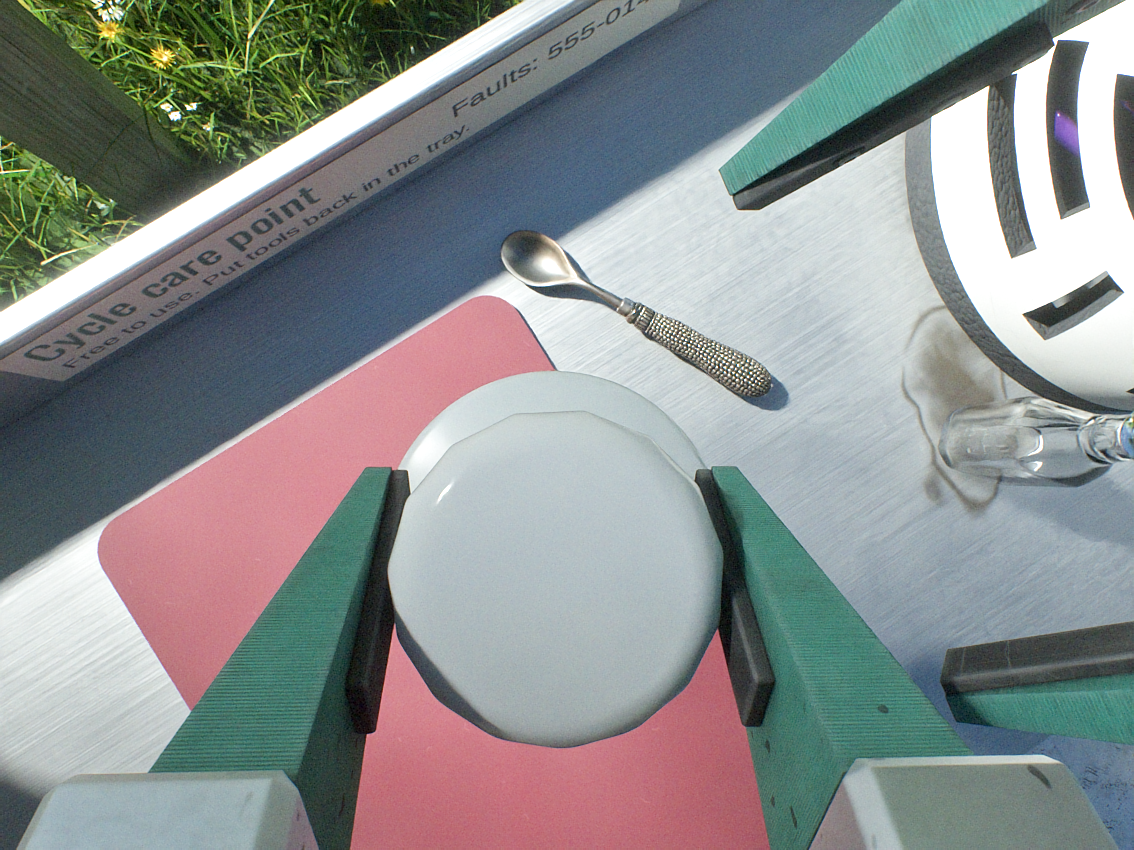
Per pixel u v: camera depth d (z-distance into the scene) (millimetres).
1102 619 467
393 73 1248
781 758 71
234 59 1185
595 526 76
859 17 478
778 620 72
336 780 68
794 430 465
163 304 421
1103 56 364
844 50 476
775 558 81
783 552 82
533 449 77
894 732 61
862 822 52
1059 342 415
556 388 108
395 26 1249
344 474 450
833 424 466
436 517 76
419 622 76
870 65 75
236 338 455
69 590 446
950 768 54
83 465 449
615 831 447
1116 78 366
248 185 374
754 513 88
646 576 76
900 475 466
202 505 447
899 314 470
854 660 68
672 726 451
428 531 76
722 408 464
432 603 76
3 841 439
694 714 452
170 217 372
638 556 76
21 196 1175
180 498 446
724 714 452
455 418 108
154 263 378
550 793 447
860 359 468
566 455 77
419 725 446
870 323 470
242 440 449
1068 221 382
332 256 460
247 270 442
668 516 77
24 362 391
